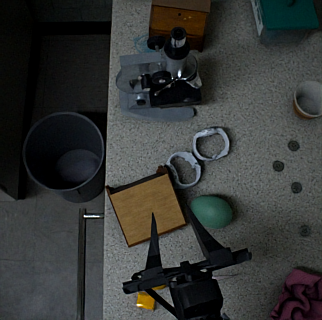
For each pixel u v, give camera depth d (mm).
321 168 945
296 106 929
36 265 1750
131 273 882
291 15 936
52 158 1801
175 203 855
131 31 1015
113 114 964
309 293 860
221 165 941
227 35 1019
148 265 601
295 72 1000
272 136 960
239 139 957
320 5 1049
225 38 1017
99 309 1714
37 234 1781
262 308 869
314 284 875
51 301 1716
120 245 895
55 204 1814
